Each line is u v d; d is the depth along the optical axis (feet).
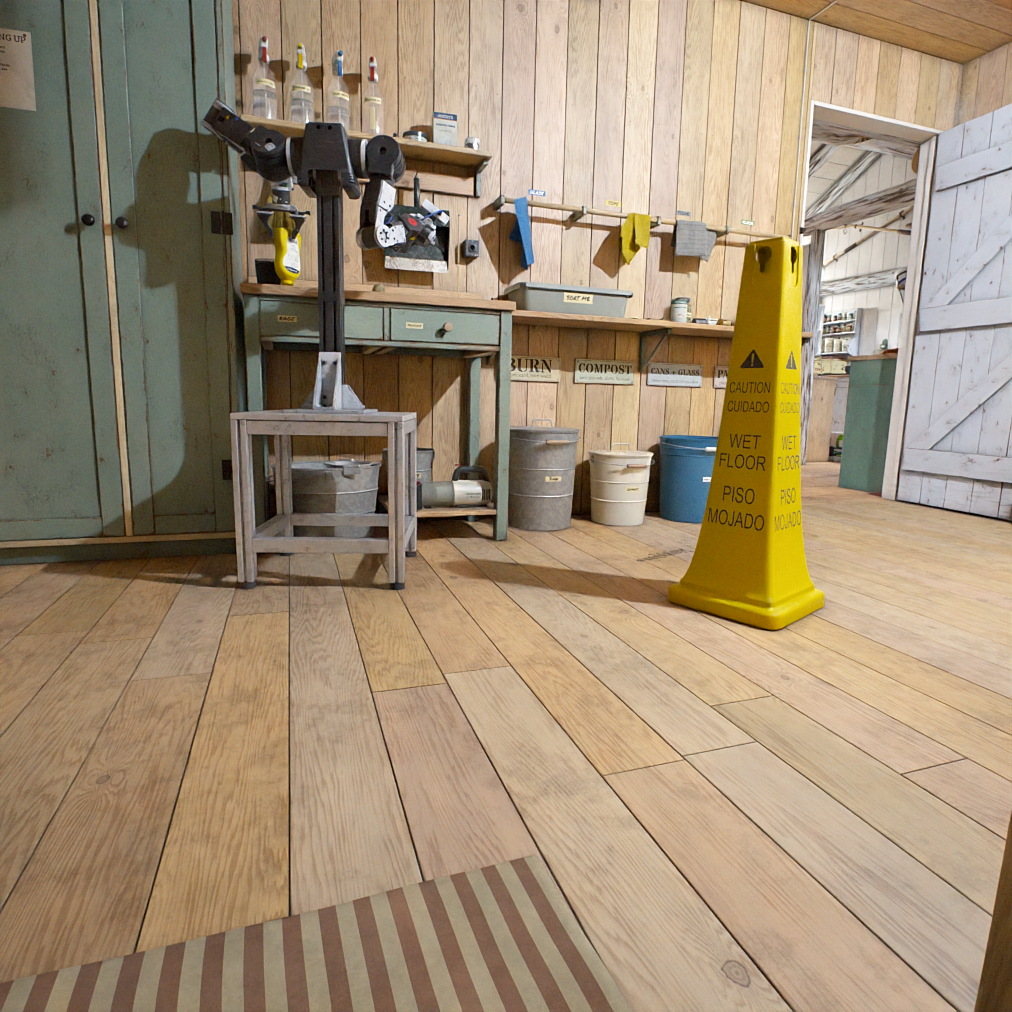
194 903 2.141
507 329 7.367
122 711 3.417
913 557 7.375
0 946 1.946
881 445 12.640
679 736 3.303
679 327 8.774
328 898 2.178
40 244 5.794
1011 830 0.862
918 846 2.496
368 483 7.578
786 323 4.935
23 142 5.631
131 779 2.819
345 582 5.899
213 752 3.052
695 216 9.513
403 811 2.698
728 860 2.403
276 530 6.301
